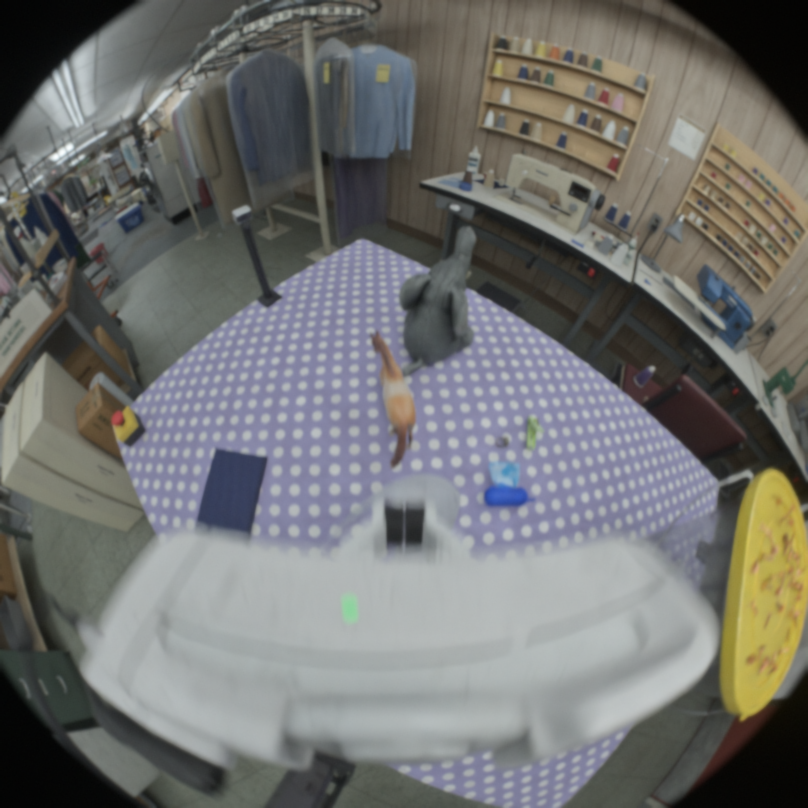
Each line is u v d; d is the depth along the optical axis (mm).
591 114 782
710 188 600
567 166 1126
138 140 3304
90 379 989
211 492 487
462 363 688
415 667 53
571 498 528
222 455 529
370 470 547
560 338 1779
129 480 901
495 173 1454
